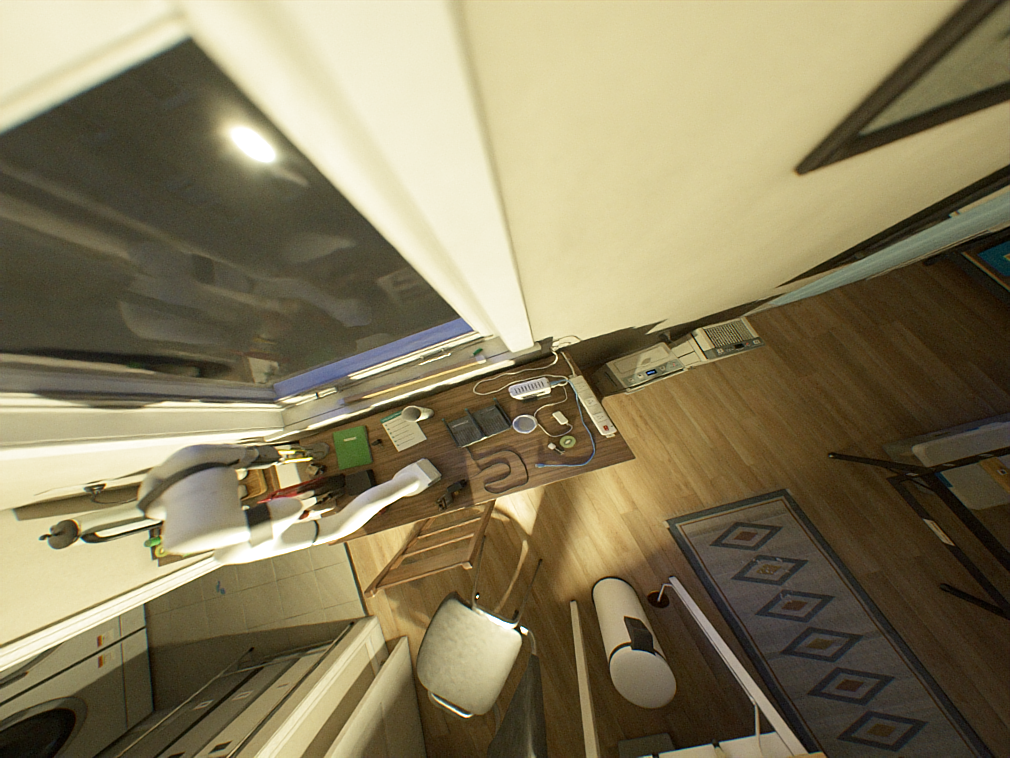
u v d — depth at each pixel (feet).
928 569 3.822
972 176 1.629
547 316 1.757
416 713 4.354
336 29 0.347
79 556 2.572
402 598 4.864
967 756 3.380
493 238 0.822
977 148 1.292
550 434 2.695
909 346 4.442
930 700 3.537
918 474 3.131
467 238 0.788
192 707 4.093
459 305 1.619
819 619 3.883
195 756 3.201
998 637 3.570
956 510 3.115
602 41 0.469
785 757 2.084
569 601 4.439
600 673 4.168
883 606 3.816
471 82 0.447
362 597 4.968
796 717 3.703
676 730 3.885
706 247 1.456
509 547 4.760
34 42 0.406
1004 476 3.032
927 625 3.702
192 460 1.461
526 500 4.884
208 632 5.306
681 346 4.134
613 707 4.054
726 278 2.170
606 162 0.719
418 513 2.737
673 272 1.673
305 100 0.556
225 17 0.434
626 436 4.844
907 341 4.462
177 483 1.329
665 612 4.201
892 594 3.828
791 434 4.442
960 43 0.639
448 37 0.384
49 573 2.400
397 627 4.774
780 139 0.832
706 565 4.235
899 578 3.851
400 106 0.443
